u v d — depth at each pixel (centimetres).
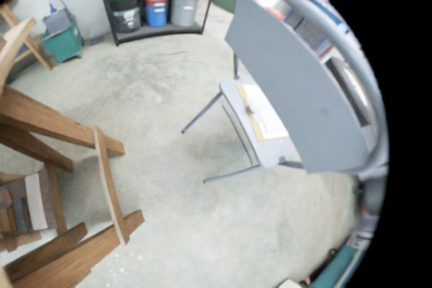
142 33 98.5
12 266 13.2
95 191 74.2
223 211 74.1
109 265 63.7
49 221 41.8
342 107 8.2
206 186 77.3
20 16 45.2
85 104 87.4
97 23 95.5
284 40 11.5
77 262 24.0
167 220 72.2
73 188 73.7
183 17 93.7
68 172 75.8
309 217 72.5
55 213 43.6
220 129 86.0
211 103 55.5
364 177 72.7
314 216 72.6
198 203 74.9
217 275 63.9
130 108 87.2
